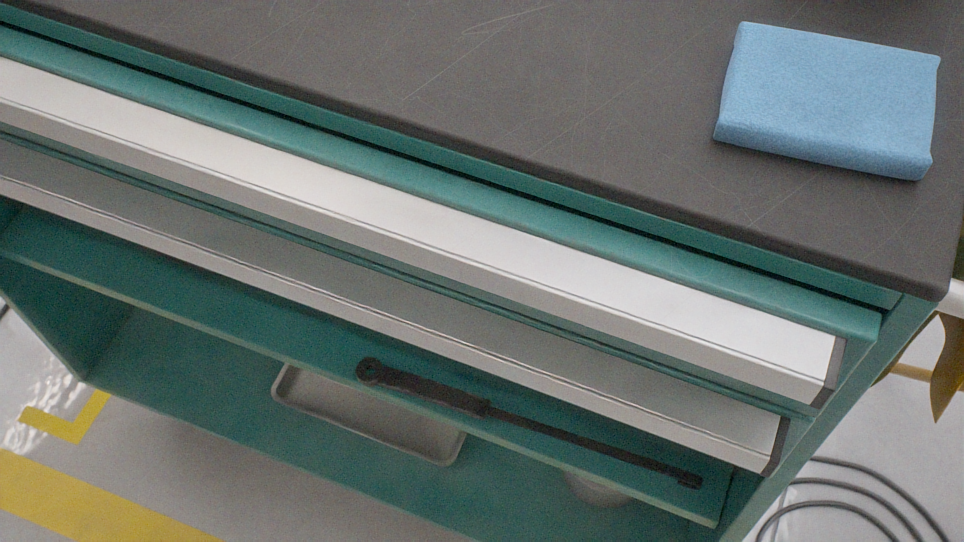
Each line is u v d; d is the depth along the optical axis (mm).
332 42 523
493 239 497
